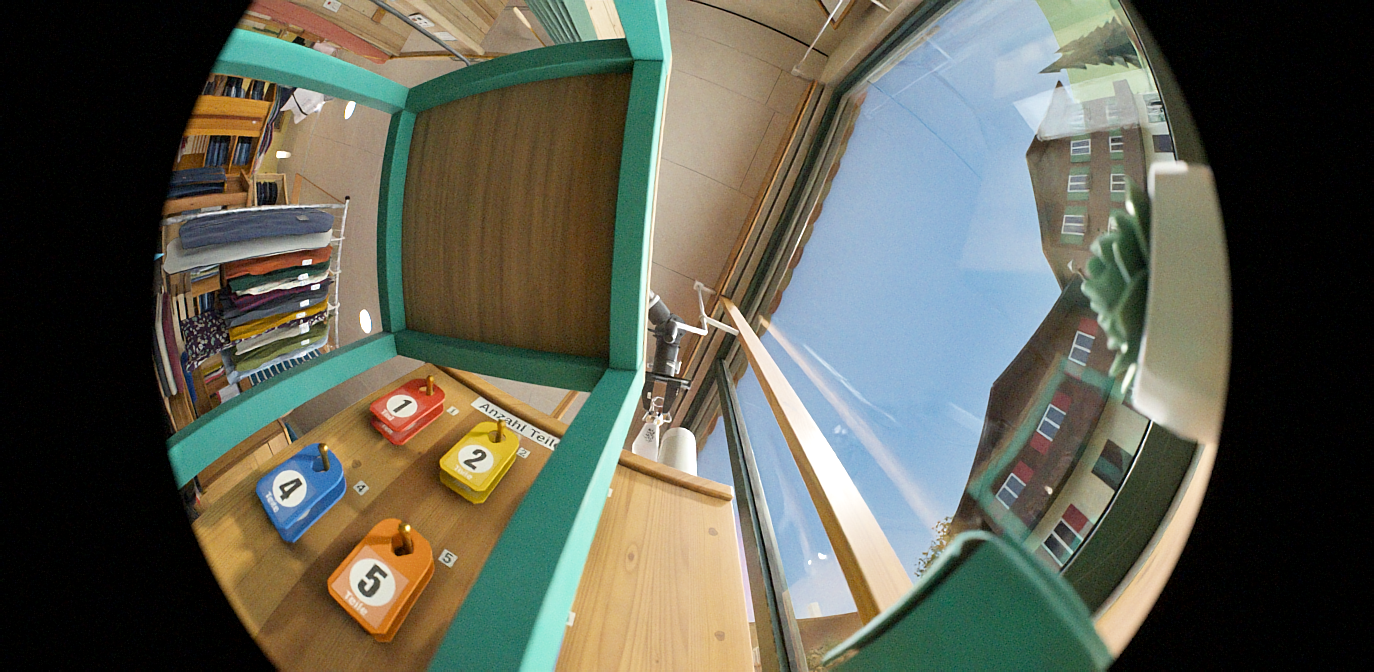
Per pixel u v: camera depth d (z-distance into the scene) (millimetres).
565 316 353
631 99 265
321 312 801
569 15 680
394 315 326
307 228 569
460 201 318
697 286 1684
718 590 277
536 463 353
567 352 363
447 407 345
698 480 457
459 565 173
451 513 218
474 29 1038
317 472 113
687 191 1819
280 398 115
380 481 186
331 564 74
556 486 152
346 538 107
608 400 261
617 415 239
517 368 332
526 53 245
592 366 333
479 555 196
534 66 250
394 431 225
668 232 1878
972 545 56
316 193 1774
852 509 269
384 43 874
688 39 1561
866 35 883
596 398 261
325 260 740
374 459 200
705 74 1630
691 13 1498
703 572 298
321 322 850
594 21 868
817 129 1435
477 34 1089
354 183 1685
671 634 204
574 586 114
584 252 336
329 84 105
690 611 239
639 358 339
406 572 116
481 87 266
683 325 739
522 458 348
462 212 321
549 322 354
